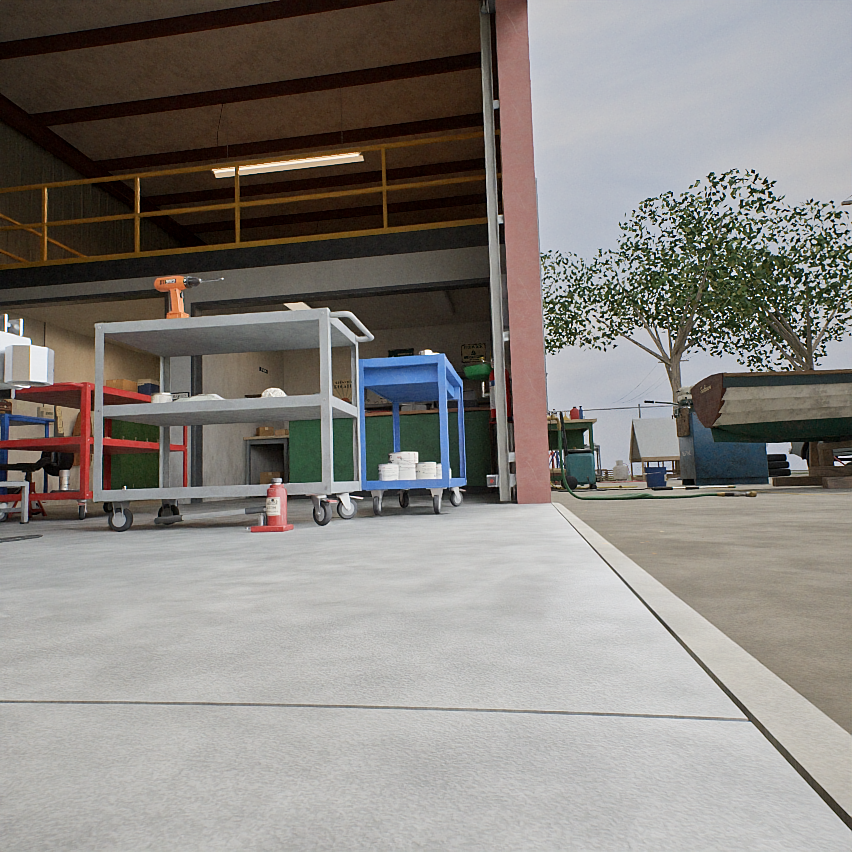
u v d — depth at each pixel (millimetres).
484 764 359
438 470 3432
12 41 8486
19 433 8486
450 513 2994
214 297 7058
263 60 8944
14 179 10056
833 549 1256
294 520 2866
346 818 308
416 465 3100
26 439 3851
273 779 351
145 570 1280
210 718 446
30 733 436
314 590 960
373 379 3132
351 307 8708
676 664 534
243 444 8675
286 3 7851
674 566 1085
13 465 4509
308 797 329
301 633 687
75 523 3372
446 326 9857
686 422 7426
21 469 4565
